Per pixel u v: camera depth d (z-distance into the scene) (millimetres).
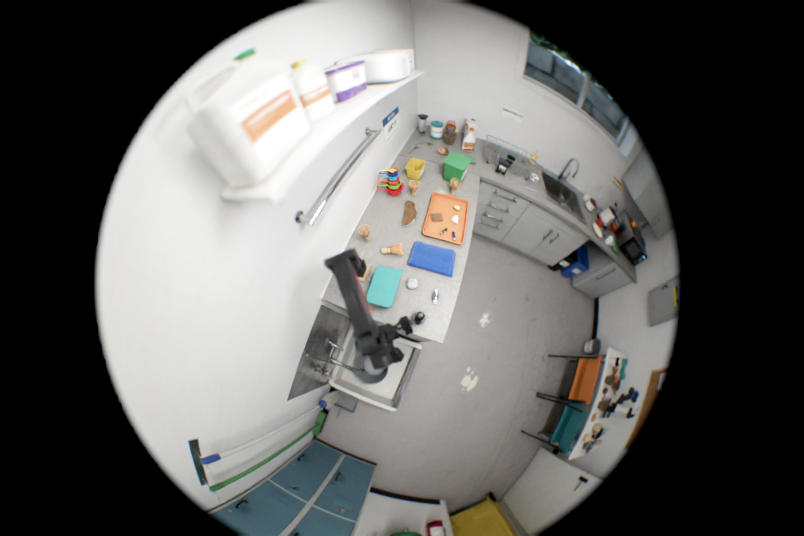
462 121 1172
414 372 1619
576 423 621
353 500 680
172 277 210
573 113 426
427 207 1045
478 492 1015
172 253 199
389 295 822
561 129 662
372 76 340
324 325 1081
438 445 1354
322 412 1257
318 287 898
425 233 992
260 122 168
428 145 1240
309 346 963
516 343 1580
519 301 1699
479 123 1113
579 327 1485
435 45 491
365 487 880
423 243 955
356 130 664
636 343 516
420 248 941
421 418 1473
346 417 1527
